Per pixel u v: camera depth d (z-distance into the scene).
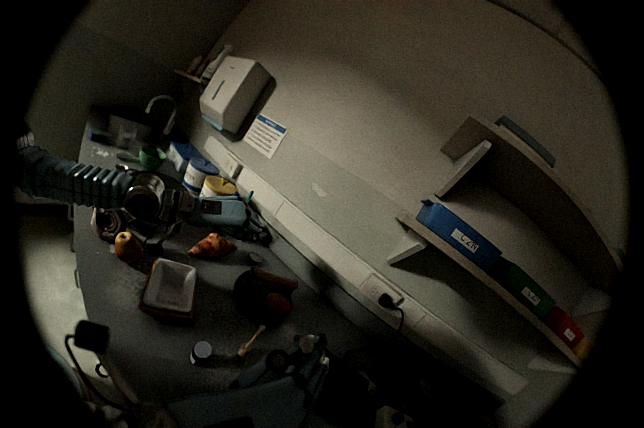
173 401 0.072
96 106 0.581
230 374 0.222
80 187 0.146
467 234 0.289
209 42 0.943
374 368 0.393
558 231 0.278
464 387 0.372
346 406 0.196
